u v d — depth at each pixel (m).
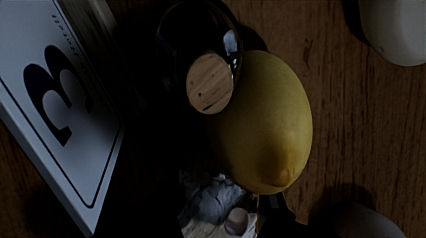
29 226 0.203
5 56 0.091
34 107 0.095
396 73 0.216
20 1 0.113
